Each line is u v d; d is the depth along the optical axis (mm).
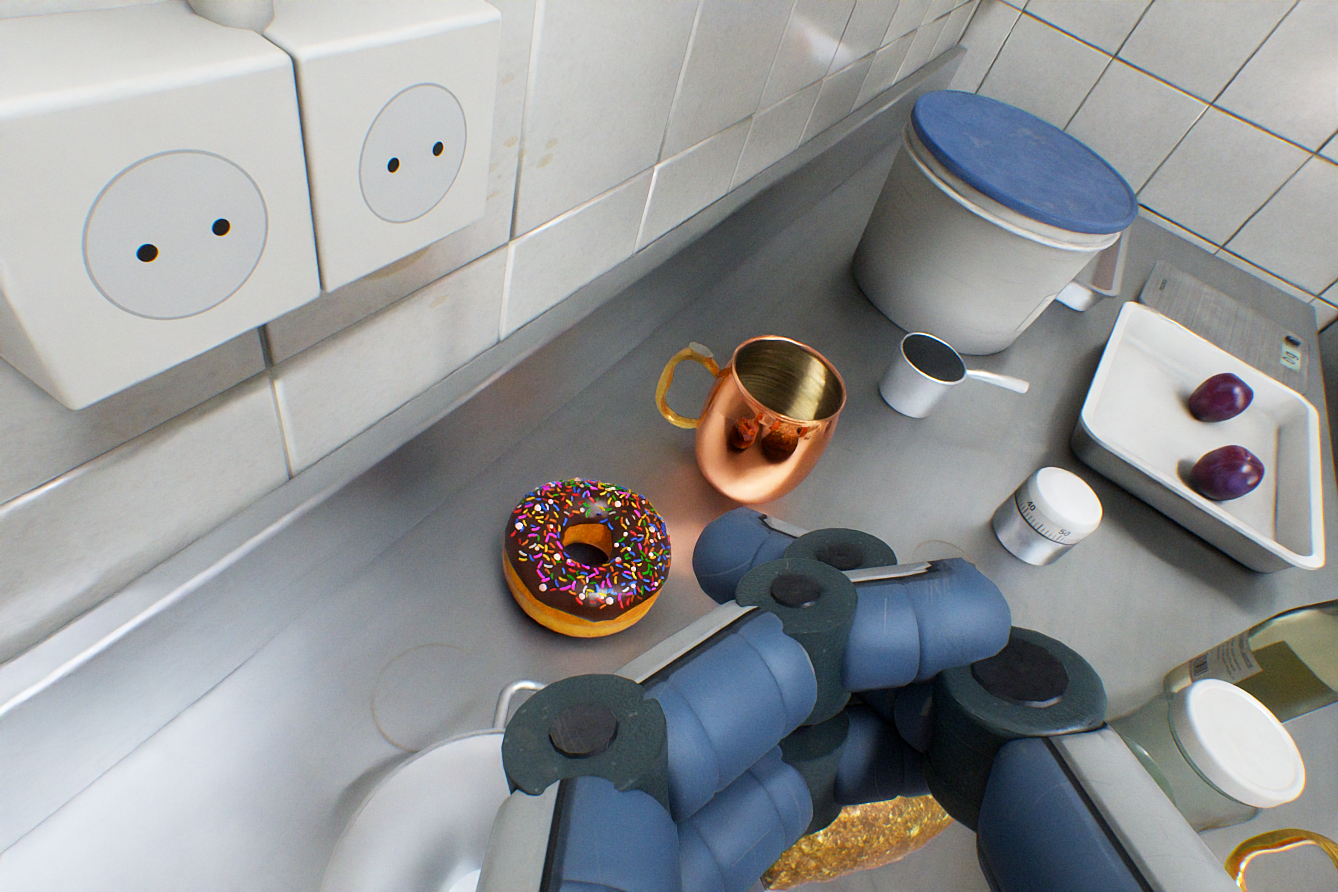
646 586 432
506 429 495
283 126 208
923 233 694
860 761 87
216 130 193
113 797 333
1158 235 1133
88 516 274
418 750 380
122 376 211
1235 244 1143
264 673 383
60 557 274
